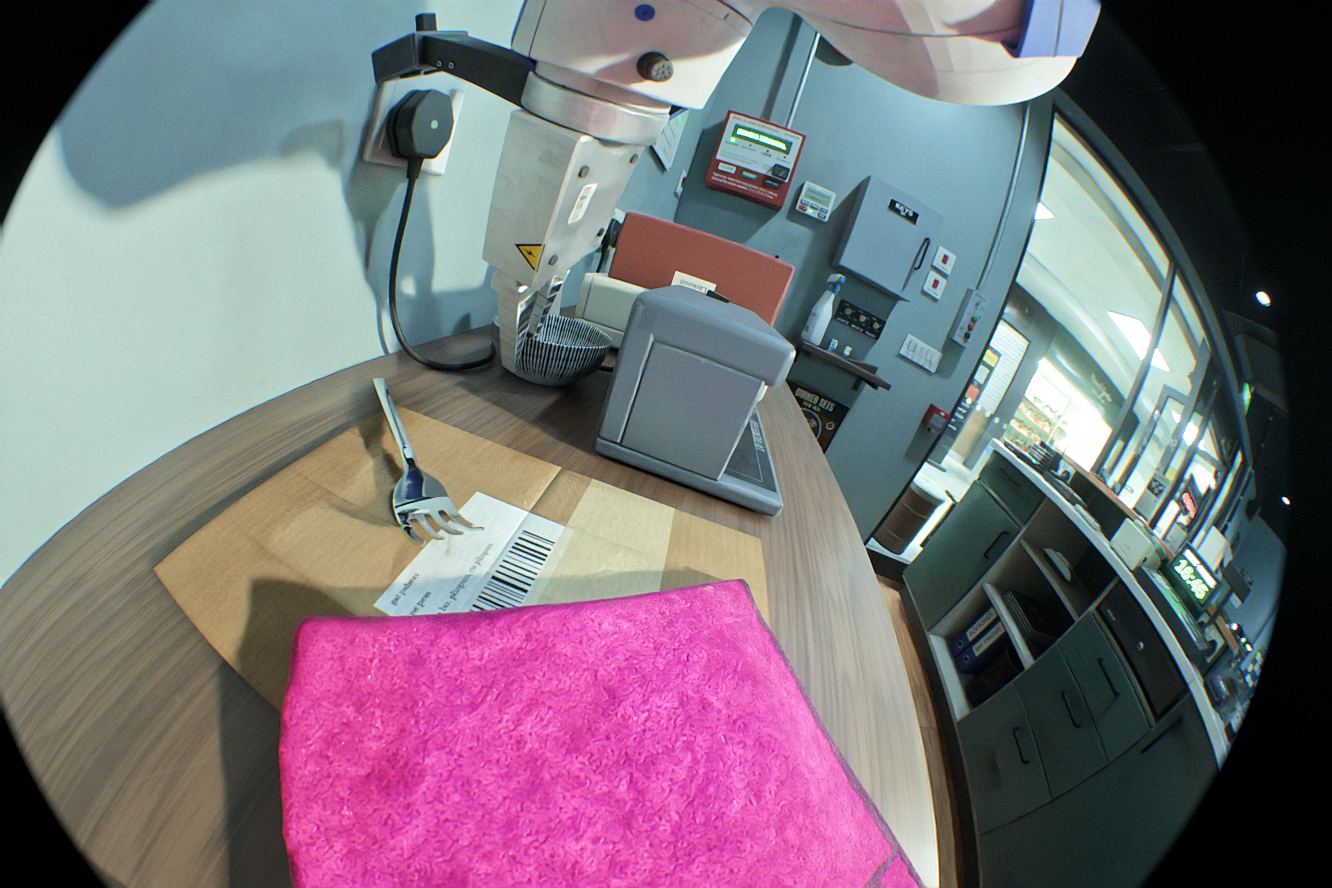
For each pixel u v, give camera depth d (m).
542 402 0.279
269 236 0.134
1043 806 0.323
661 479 0.235
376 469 0.161
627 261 0.416
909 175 0.867
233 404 0.156
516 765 0.075
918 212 0.855
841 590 0.189
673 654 0.117
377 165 0.178
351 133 0.143
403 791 0.059
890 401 1.290
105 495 0.072
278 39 0.053
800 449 0.357
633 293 0.408
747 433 0.300
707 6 0.060
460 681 0.089
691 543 0.184
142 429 0.095
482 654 0.098
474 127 0.237
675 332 0.185
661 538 0.181
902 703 0.128
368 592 0.110
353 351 0.248
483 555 0.141
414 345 0.319
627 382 0.204
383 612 0.106
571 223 0.160
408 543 0.133
